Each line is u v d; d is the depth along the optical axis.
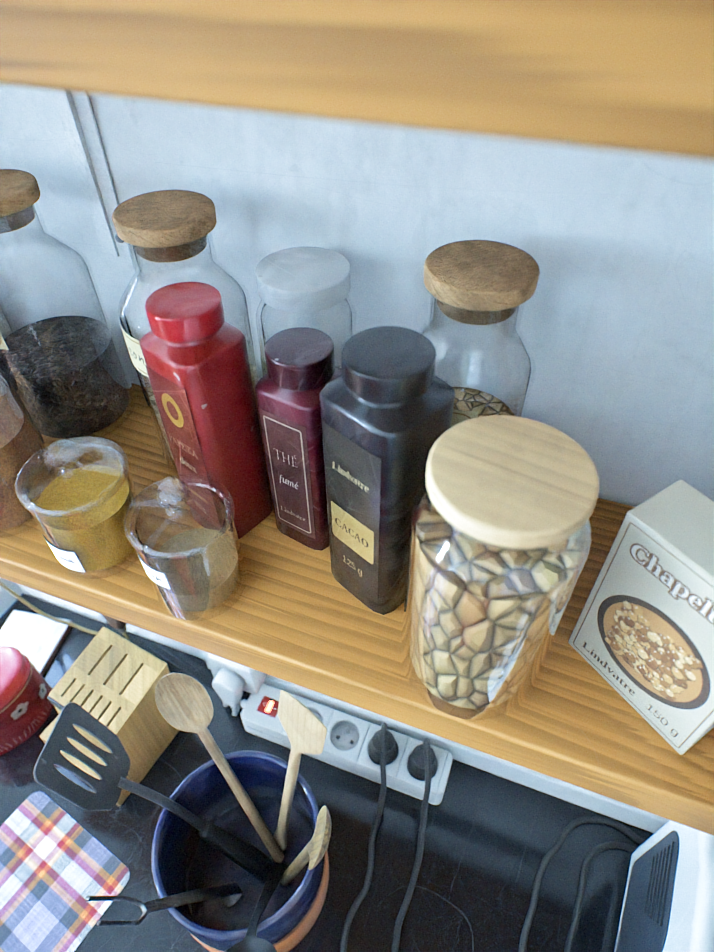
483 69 0.105
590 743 0.324
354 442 0.291
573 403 0.401
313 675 0.359
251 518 0.418
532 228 0.336
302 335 0.333
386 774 0.771
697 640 0.276
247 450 0.380
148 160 0.391
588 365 0.379
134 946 0.688
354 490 0.314
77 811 0.784
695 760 0.317
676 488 0.290
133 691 0.744
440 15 0.102
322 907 0.711
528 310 0.369
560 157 0.308
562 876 0.729
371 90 0.114
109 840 0.761
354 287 0.401
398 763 0.779
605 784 0.322
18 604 0.997
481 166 0.324
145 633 0.947
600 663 0.344
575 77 0.102
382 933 0.693
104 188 0.414
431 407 0.284
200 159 0.378
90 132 0.389
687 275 0.324
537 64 0.102
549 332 0.374
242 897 0.710
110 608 0.400
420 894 0.718
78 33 0.126
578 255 0.337
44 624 0.959
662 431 0.392
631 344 0.360
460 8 0.101
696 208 0.302
